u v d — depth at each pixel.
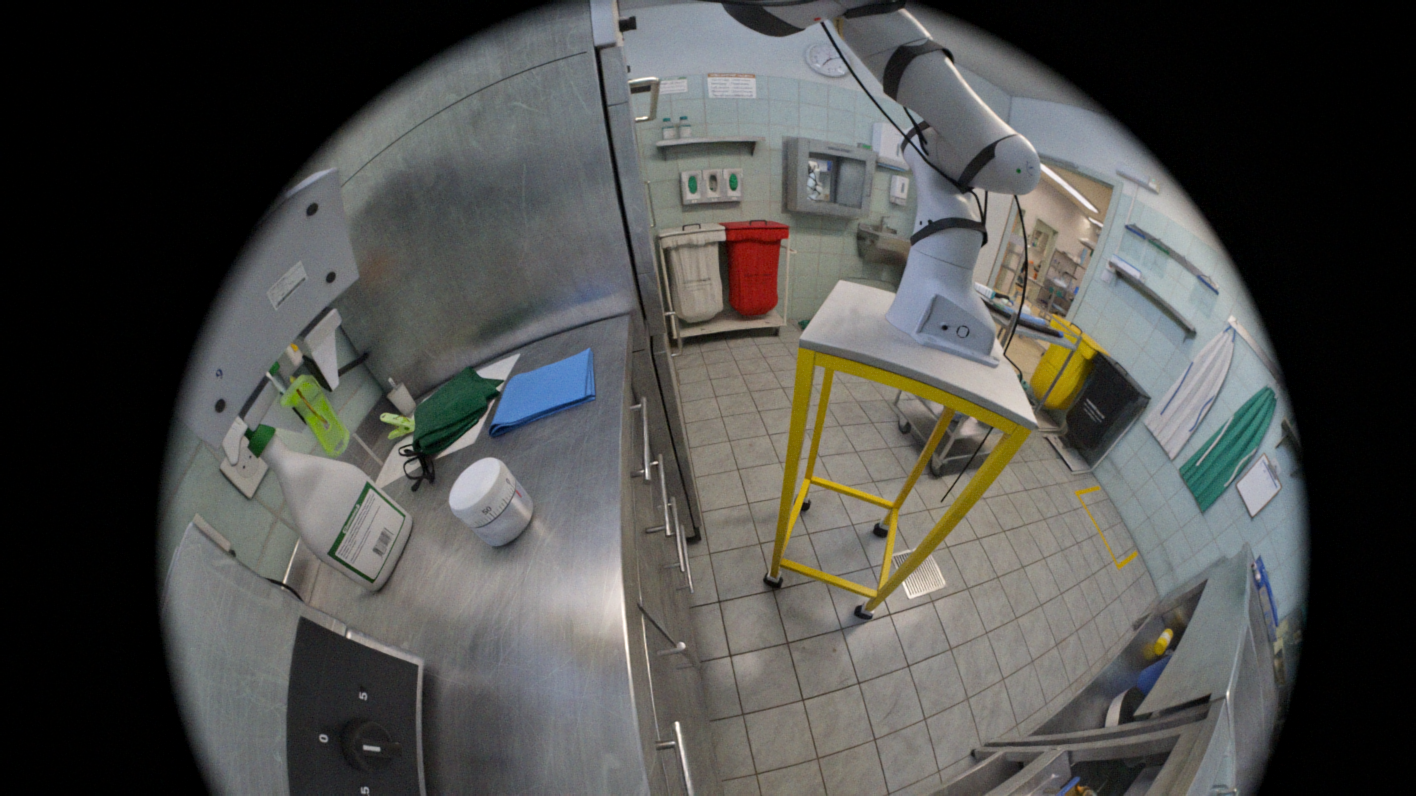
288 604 0.070
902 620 1.098
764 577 1.153
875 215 1.499
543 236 0.323
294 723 0.052
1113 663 0.708
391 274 0.232
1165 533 0.891
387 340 0.329
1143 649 0.692
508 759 0.168
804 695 0.996
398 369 0.392
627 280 0.443
